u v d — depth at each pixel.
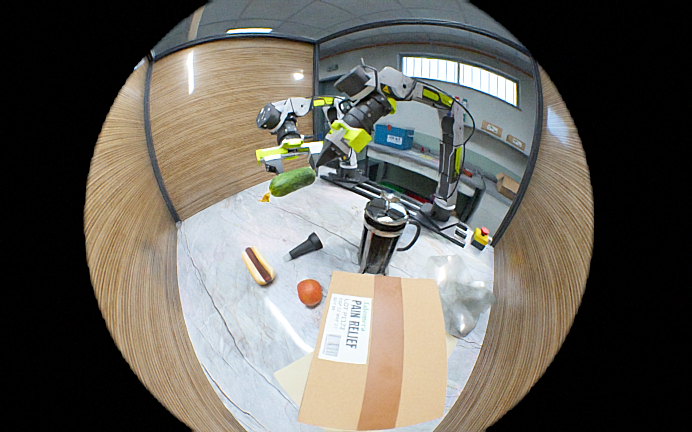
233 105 0.527
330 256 0.474
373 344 0.161
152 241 0.243
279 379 0.191
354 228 0.579
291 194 0.773
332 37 0.472
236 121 0.590
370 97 0.234
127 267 0.088
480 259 0.441
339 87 0.214
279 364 0.222
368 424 0.065
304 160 1.057
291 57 0.550
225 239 0.504
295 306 0.341
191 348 0.173
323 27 0.909
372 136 2.385
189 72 0.228
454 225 0.560
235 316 0.293
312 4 0.385
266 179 0.907
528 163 0.247
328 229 0.571
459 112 0.278
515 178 1.023
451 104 0.257
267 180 0.916
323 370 0.132
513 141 0.778
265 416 0.105
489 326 0.228
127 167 0.118
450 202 0.508
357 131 0.216
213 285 0.349
